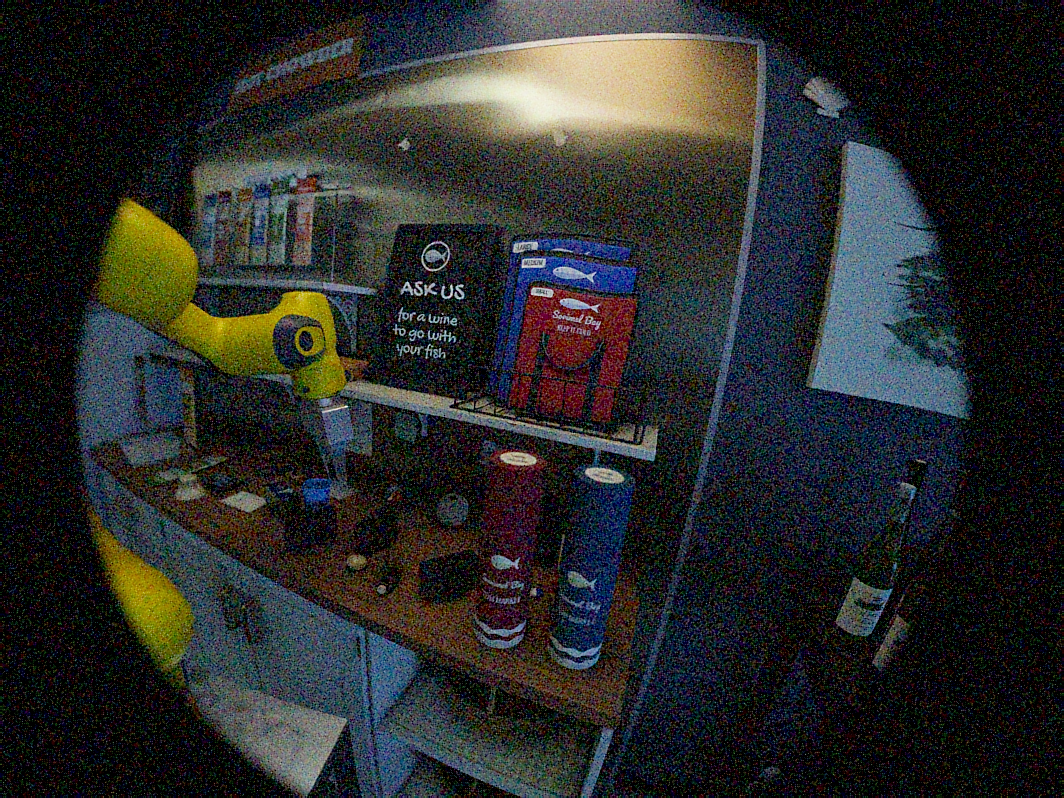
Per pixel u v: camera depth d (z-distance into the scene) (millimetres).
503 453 634
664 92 779
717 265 809
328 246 1156
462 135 954
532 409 835
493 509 599
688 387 871
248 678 957
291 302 605
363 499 1102
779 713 907
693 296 836
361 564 789
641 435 783
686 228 817
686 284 837
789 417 808
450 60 929
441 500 1014
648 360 892
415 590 763
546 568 884
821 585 769
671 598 961
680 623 967
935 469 707
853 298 698
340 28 1003
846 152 654
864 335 701
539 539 876
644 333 885
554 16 823
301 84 1082
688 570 939
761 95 711
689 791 1038
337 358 692
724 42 712
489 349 1026
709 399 860
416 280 1015
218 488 1018
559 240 899
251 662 926
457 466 1121
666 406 895
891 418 733
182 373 1095
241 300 1337
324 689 814
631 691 1047
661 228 835
